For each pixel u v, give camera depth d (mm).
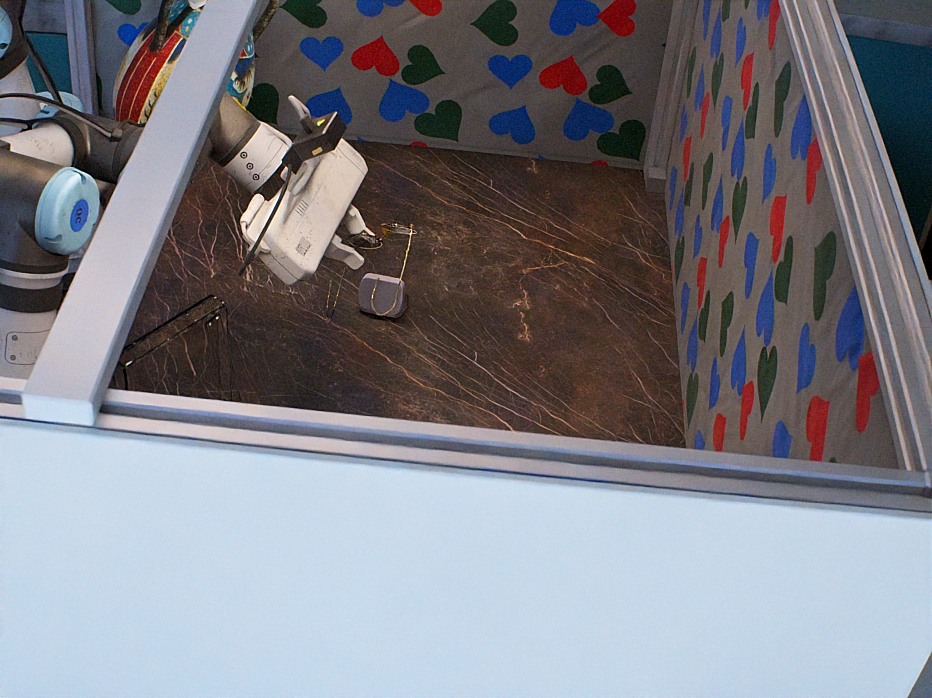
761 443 1195
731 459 674
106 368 670
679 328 1728
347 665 758
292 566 705
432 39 1911
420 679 762
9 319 1161
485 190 1955
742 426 1284
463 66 1937
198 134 832
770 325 1207
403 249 1834
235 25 941
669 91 1914
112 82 1988
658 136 1956
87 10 1897
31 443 659
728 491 657
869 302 812
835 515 653
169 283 1743
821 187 1066
